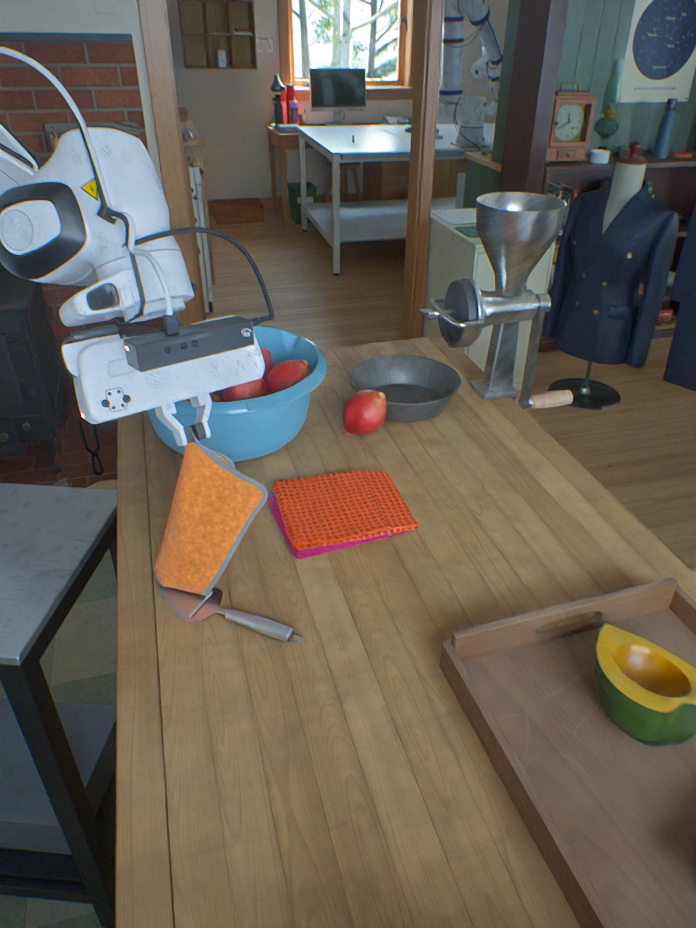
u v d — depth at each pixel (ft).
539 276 9.895
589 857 1.832
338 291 14.847
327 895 1.765
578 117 10.398
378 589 2.727
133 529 3.028
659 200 12.110
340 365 4.513
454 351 4.730
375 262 16.693
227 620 2.574
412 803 1.977
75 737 4.594
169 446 3.452
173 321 2.105
